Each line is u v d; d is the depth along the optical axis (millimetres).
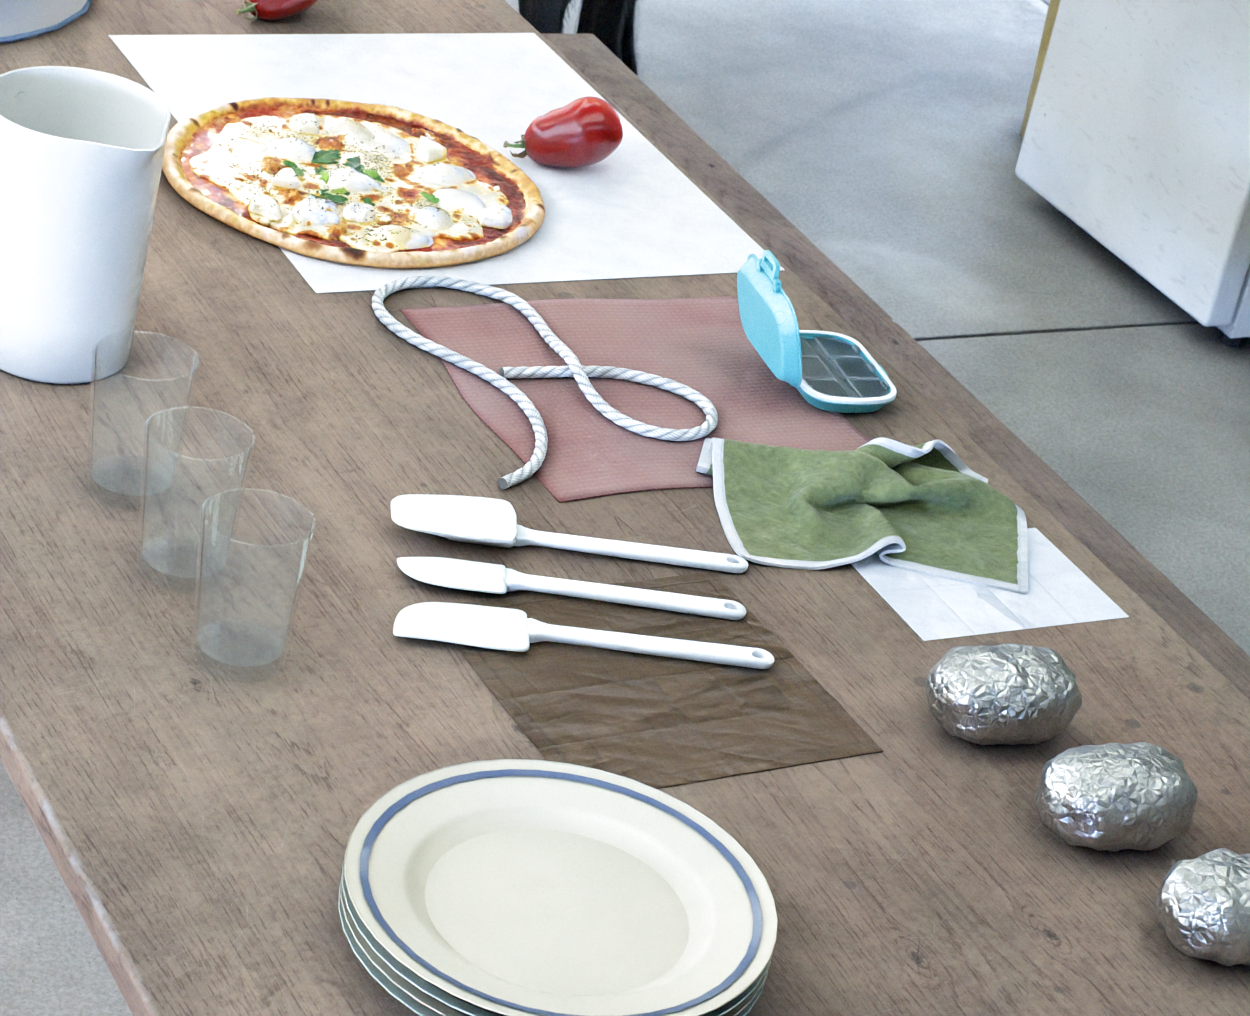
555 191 2728
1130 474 4147
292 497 2184
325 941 1760
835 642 2148
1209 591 3904
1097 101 4661
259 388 2315
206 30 2904
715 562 2198
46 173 2168
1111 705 2144
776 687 2081
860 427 2441
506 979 1715
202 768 1883
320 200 2581
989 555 2292
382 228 2564
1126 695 2159
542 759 1958
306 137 2710
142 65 2802
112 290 2236
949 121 5156
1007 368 4364
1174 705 2159
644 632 2111
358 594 2088
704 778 1971
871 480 2324
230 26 2923
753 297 2441
